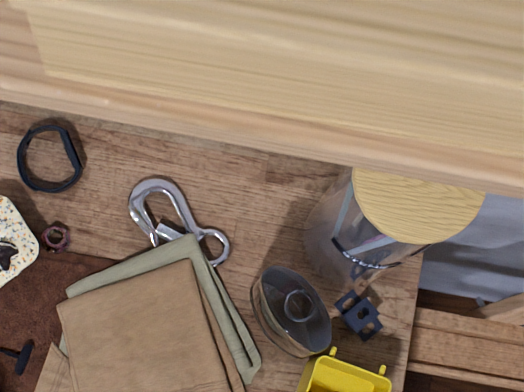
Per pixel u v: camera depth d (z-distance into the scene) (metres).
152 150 1.243
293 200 1.247
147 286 1.194
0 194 1.222
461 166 0.390
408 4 0.292
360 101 0.354
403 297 1.240
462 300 2.177
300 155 0.403
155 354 1.187
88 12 0.287
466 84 0.296
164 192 1.225
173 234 1.213
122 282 1.194
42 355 1.194
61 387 1.186
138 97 0.384
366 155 0.389
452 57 0.291
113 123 1.244
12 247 1.162
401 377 1.226
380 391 1.176
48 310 1.202
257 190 1.246
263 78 0.346
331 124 0.385
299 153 0.400
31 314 1.200
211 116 0.385
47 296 1.204
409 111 0.356
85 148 1.237
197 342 1.193
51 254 1.212
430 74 0.292
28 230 1.173
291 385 1.215
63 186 1.207
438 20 0.292
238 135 0.391
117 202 1.231
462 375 1.402
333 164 1.257
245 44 0.292
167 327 1.192
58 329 1.200
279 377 1.215
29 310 1.200
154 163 1.241
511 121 0.350
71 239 1.220
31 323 1.199
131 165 1.238
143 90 0.380
